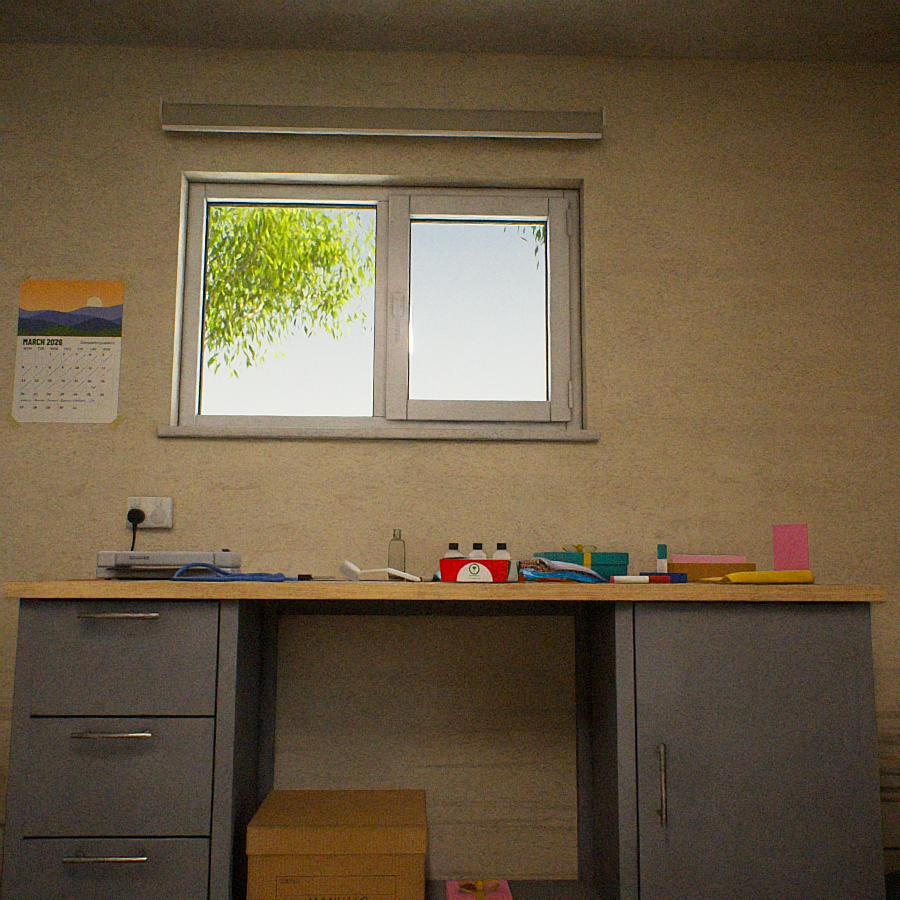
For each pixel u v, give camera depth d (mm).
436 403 2655
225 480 2553
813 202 2716
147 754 1901
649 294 2663
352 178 2711
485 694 2499
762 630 1975
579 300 2732
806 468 2610
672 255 2681
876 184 2730
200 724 1913
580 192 2763
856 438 2626
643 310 2656
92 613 1895
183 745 1906
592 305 2653
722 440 2613
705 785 1928
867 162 2738
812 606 1985
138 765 1898
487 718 2491
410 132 2619
